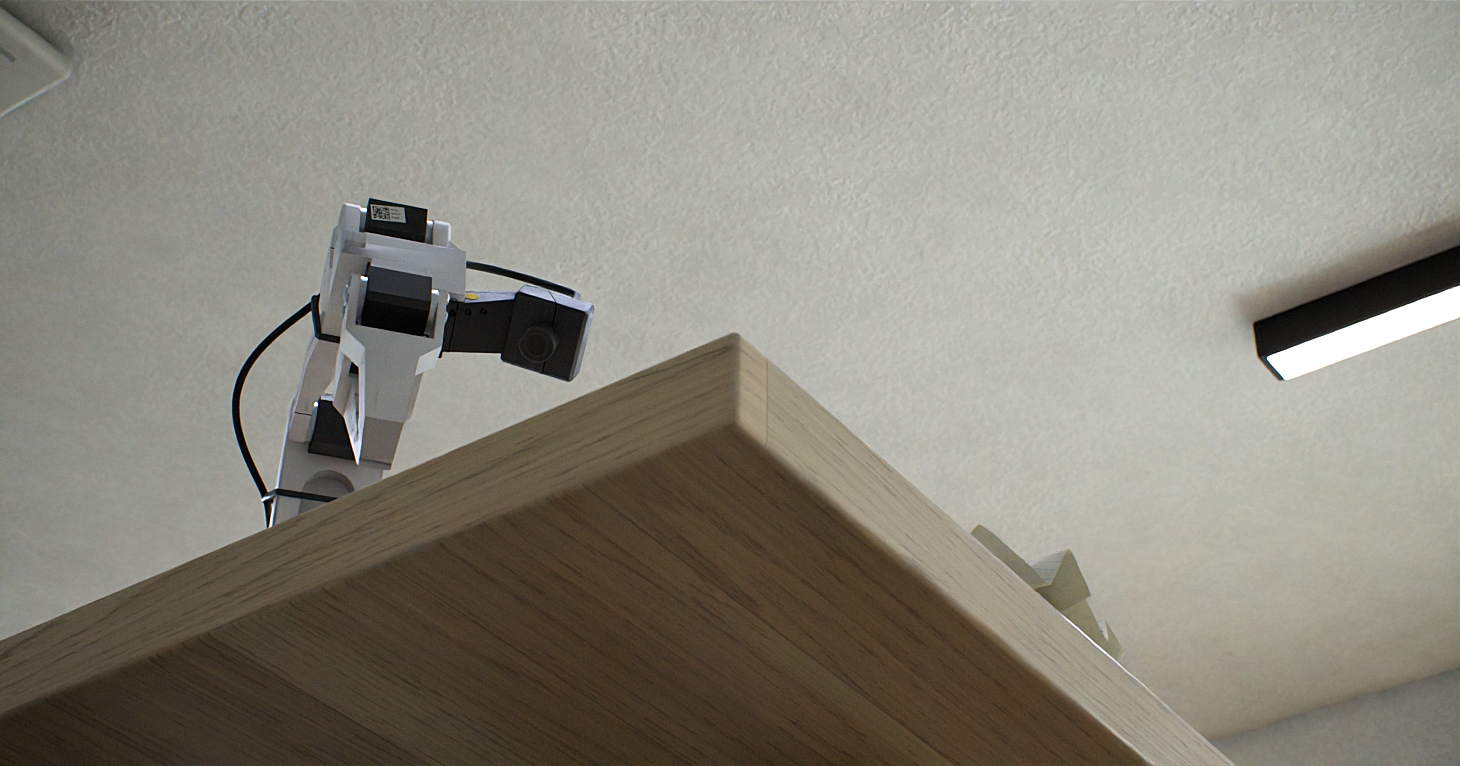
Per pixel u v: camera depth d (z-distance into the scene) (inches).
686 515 33.11
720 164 130.99
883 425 149.63
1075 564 38.83
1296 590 163.98
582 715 37.48
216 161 131.25
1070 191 132.40
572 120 128.40
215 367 145.73
